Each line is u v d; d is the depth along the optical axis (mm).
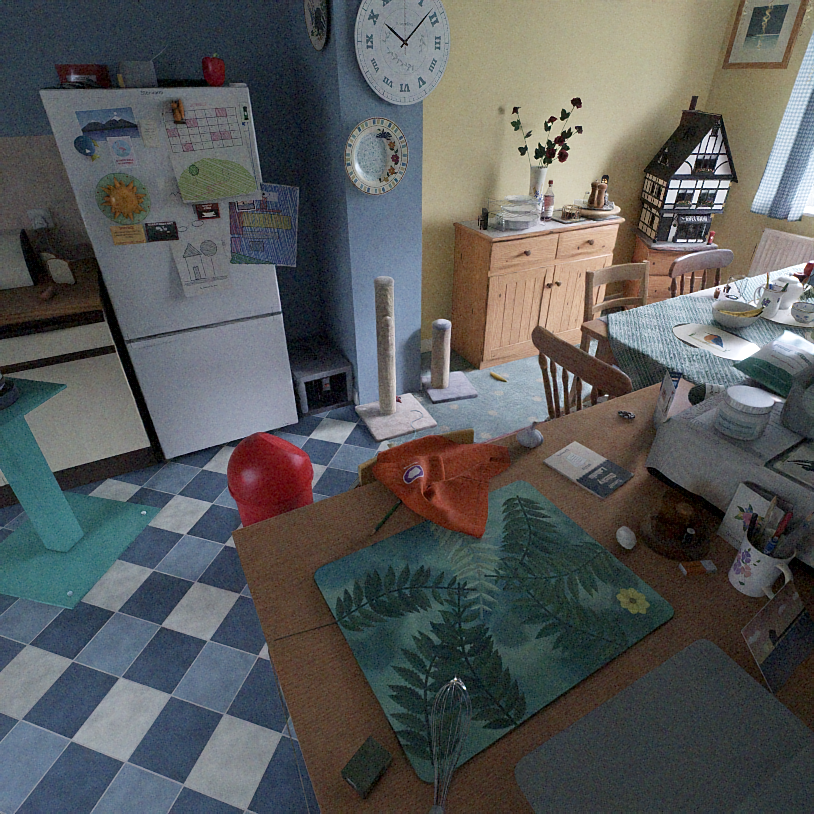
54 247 2443
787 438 981
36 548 2153
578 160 3489
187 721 1591
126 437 2429
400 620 857
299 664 801
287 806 1407
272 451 1772
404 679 774
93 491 2463
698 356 1952
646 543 1003
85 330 2124
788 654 787
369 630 842
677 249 3590
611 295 4316
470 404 3093
